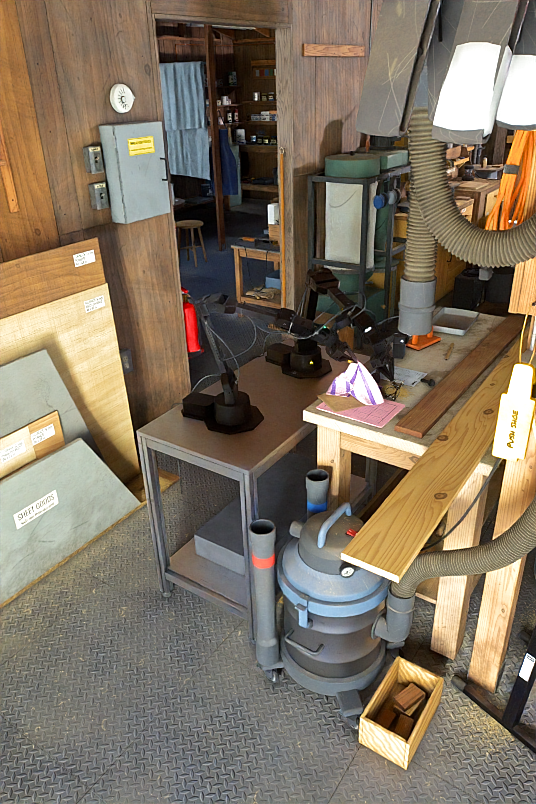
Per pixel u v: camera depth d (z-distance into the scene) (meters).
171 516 2.950
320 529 1.812
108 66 2.839
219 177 7.065
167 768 1.872
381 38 0.294
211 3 3.261
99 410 2.921
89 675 2.173
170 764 1.882
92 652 2.261
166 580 2.446
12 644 2.304
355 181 4.147
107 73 2.844
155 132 3.025
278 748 1.917
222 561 2.410
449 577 2.018
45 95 2.621
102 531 2.836
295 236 4.472
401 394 2.118
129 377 3.440
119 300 3.241
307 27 3.987
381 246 4.924
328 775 1.839
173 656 2.234
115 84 2.892
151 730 1.983
